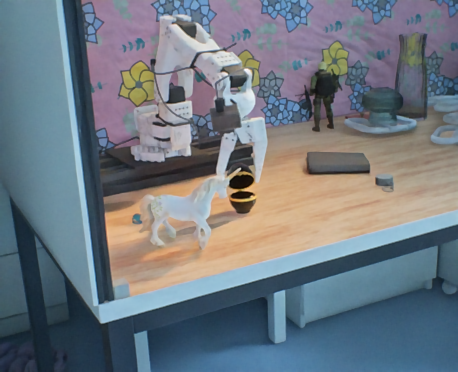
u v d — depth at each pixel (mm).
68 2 659
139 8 1367
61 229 841
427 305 2245
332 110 1669
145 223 921
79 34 672
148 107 1232
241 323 2182
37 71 792
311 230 954
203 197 882
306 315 2106
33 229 1139
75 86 684
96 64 1354
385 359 1947
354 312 2220
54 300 2201
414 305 2249
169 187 1177
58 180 801
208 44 1047
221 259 871
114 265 867
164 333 2142
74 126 695
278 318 2027
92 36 1336
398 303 2267
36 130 866
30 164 953
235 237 941
